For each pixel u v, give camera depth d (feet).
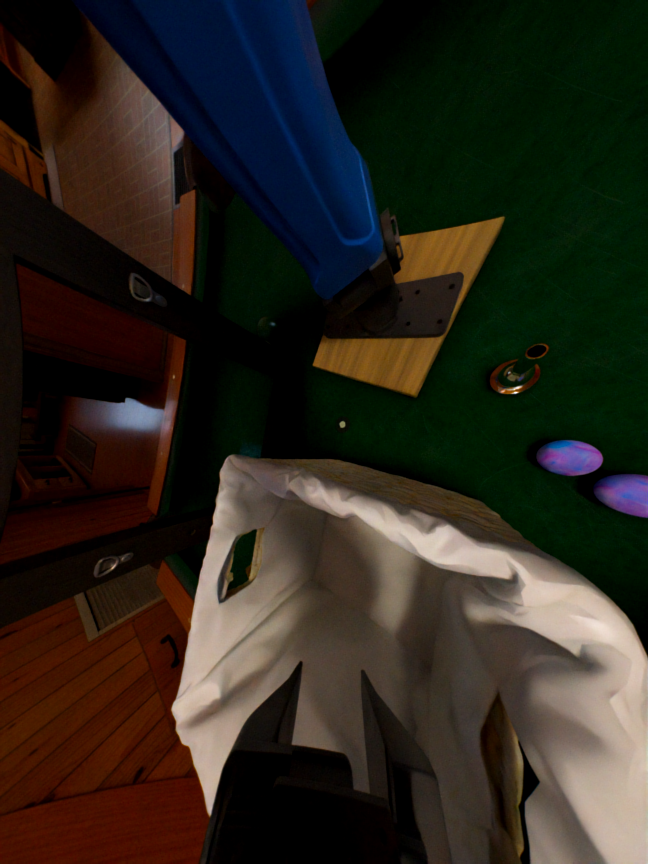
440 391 0.961
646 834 0.283
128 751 3.378
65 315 6.599
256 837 0.325
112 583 5.208
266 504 0.812
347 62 1.191
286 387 1.324
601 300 0.754
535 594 0.290
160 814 3.067
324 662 0.835
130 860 2.895
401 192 1.090
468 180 0.953
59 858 2.893
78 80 10.263
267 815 0.329
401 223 1.082
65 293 6.536
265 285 1.597
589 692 0.291
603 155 0.789
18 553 5.593
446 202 0.988
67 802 3.094
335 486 0.500
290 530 0.974
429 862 0.356
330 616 0.994
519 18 0.926
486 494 0.868
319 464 0.914
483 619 0.445
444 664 0.785
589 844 0.310
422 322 0.929
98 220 10.748
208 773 0.642
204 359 1.986
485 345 0.884
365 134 1.200
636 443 0.709
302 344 1.400
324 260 0.526
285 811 0.330
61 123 11.703
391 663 0.868
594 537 0.742
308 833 0.324
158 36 0.255
